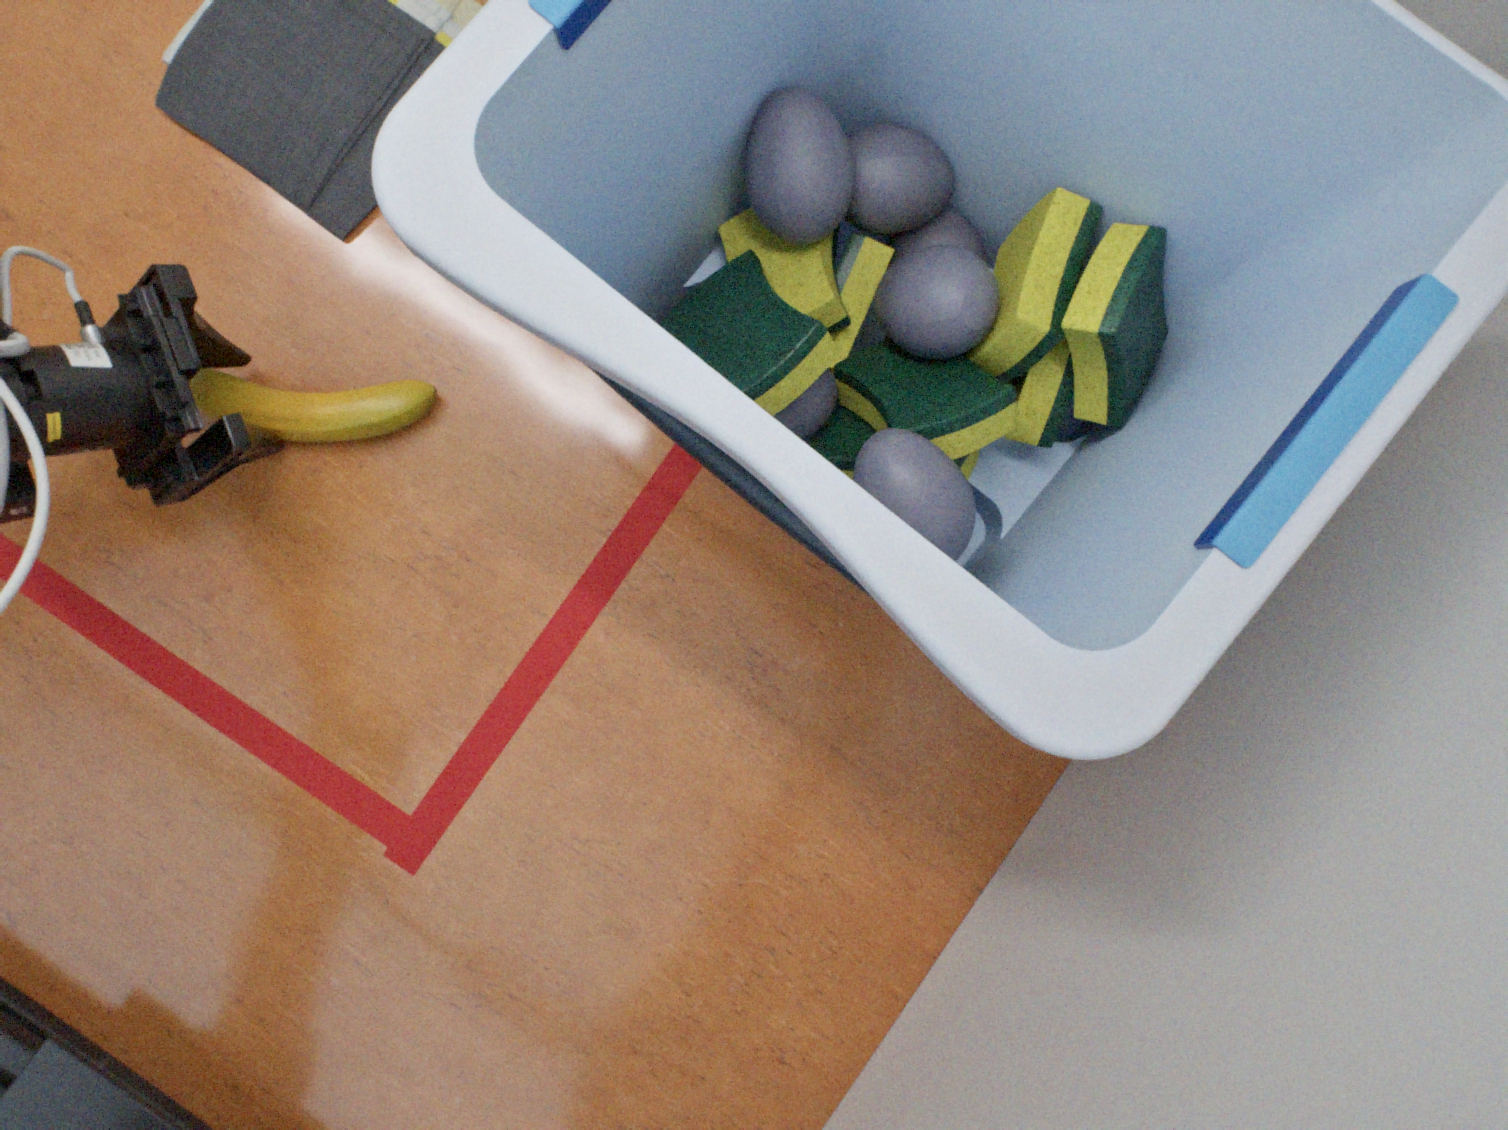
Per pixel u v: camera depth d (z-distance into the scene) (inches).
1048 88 19.54
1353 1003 12.71
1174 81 17.31
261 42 26.83
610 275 21.11
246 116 26.75
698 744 26.41
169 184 27.29
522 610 26.61
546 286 13.59
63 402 20.48
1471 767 13.46
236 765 26.33
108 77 27.47
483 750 26.36
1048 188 22.11
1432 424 20.39
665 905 26.15
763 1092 25.87
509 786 26.32
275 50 26.82
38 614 26.55
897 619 13.56
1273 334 17.89
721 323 21.80
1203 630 13.34
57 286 27.10
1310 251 18.15
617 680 26.51
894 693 26.52
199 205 27.26
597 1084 25.86
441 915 26.11
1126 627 14.01
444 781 26.31
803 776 26.37
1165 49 16.87
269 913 26.09
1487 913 11.78
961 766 26.41
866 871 26.23
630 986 26.02
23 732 26.35
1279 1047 13.37
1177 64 16.96
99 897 26.10
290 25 26.89
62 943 26.02
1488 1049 10.75
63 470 26.79
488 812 26.28
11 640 26.50
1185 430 18.34
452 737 26.40
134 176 27.30
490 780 26.33
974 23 19.42
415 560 26.68
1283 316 18.14
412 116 13.73
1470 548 16.57
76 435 20.95
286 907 26.10
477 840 26.23
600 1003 25.99
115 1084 24.09
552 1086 25.85
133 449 22.65
